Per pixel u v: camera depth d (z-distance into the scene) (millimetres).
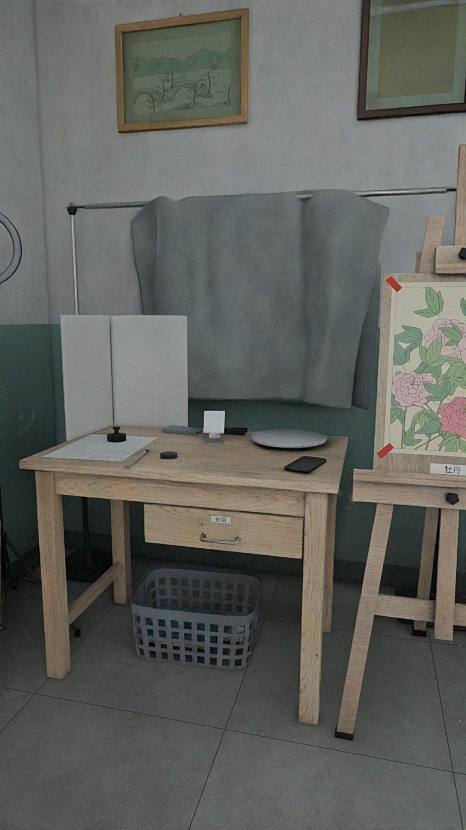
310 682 1568
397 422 1492
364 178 2151
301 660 1563
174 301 2187
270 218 2066
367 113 2089
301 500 1498
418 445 1478
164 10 2221
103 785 1380
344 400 2100
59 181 2452
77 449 1775
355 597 2313
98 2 2277
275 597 2309
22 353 2389
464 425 1452
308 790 1369
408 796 1353
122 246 2434
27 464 1634
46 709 1645
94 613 2177
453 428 1458
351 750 1496
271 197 2061
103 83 2330
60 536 1724
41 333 2519
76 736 1540
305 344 2146
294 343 2154
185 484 1573
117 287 2473
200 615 1802
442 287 1471
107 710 1642
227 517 1549
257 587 2044
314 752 1488
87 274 2497
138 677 1793
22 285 2368
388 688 1747
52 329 2585
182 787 1375
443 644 1984
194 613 1802
